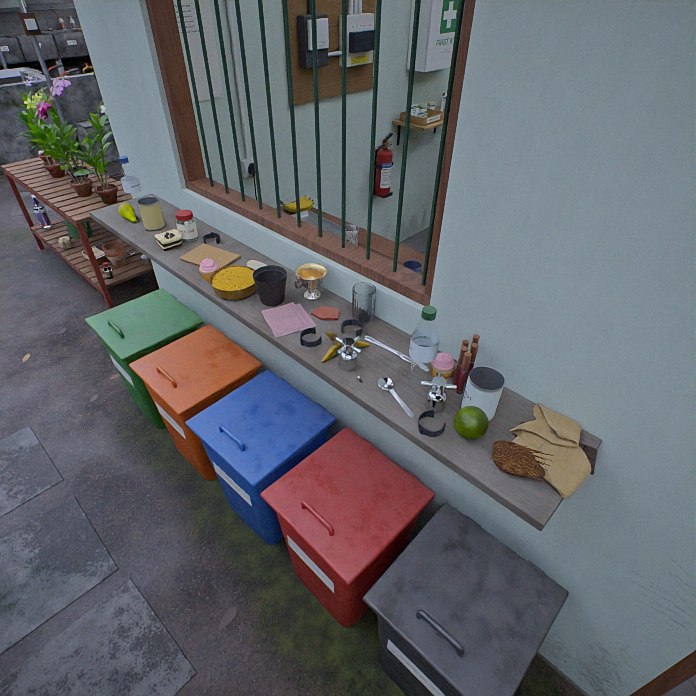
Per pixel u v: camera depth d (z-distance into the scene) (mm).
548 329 969
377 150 3134
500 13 758
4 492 2029
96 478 2090
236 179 2448
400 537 1447
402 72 2975
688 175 685
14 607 1671
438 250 1075
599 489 1071
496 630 1139
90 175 3166
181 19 1425
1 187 4721
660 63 648
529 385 1073
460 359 1059
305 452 1640
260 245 1609
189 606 1680
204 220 1812
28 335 2876
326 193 2978
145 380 1807
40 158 3426
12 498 2007
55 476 2093
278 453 1542
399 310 1265
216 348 1955
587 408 992
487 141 873
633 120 700
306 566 1545
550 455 952
